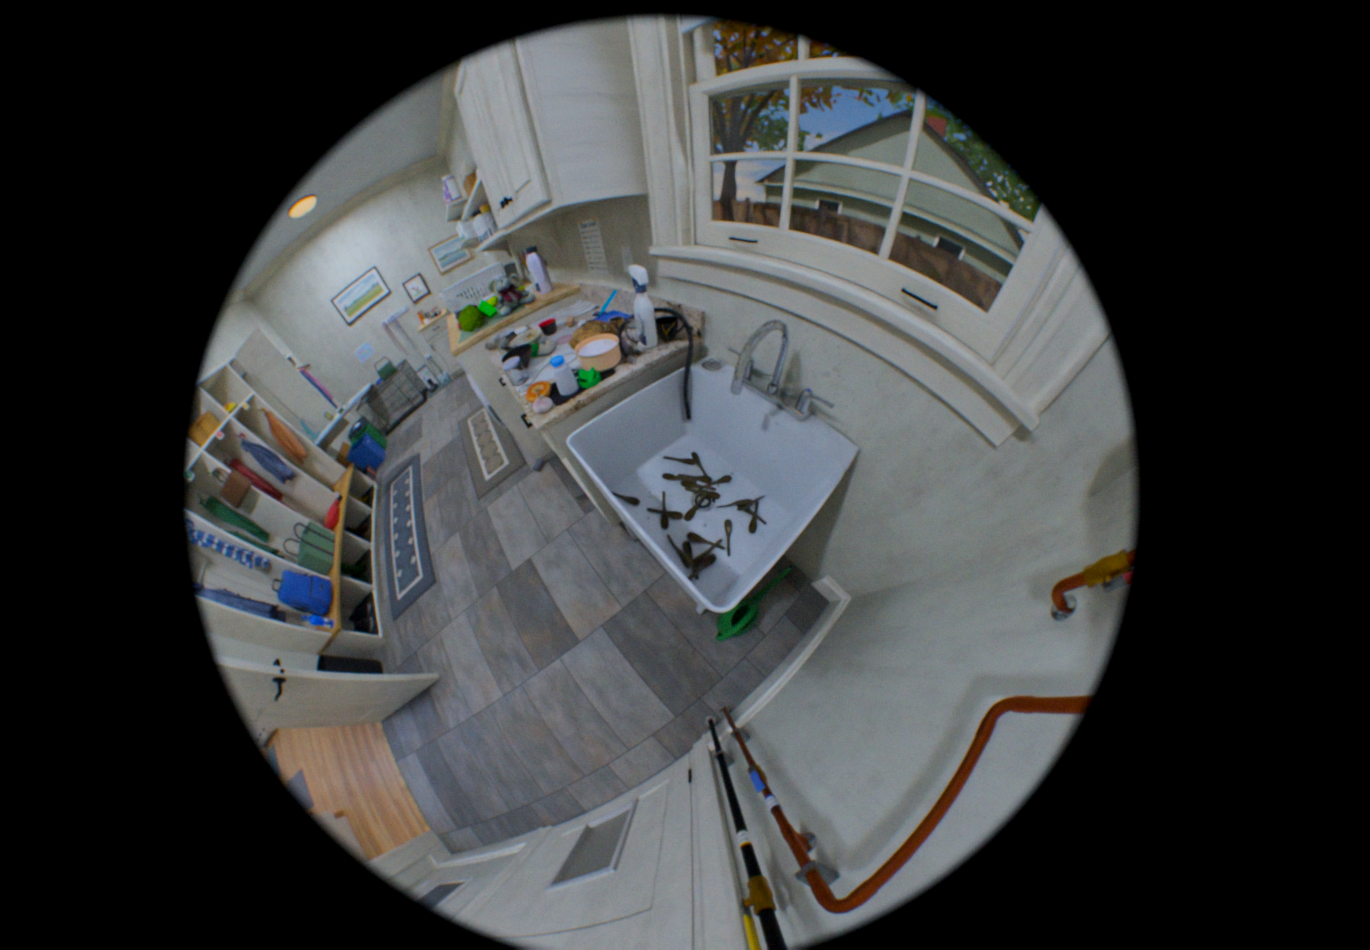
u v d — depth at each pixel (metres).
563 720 0.924
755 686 0.960
